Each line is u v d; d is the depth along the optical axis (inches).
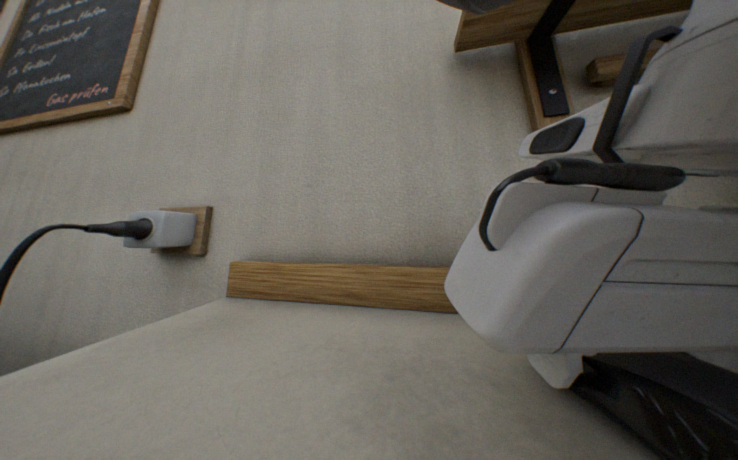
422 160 10.94
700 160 2.79
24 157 19.42
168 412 3.80
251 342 6.23
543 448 3.13
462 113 10.99
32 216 17.31
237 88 15.08
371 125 12.04
